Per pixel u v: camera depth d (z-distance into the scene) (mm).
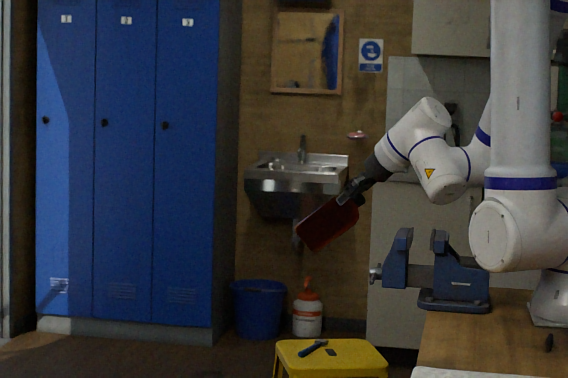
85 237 5362
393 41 5490
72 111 5298
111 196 5313
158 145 5240
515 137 2365
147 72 5208
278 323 5537
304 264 5706
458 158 2683
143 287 5338
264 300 5436
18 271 5422
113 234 5334
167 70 5189
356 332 5689
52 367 4932
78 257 5381
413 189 4974
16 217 5364
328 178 5243
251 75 5640
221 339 5482
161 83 5202
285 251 5716
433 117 2695
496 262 2373
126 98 5242
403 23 5471
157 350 5256
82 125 5297
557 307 2460
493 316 2538
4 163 5242
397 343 5070
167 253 5295
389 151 2768
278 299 5482
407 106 5504
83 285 5393
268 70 5621
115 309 5378
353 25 5516
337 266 5676
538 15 2354
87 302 5400
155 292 5330
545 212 2366
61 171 5344
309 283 5593
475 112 5447
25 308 5533
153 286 5328
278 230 5710
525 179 2351
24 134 5405
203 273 5275
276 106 5635
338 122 5587
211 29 5128
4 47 5174
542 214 2362
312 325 5555
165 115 5217
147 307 5346
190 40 5152
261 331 5473
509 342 2324
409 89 5493
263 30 5601
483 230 2409
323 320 5713
